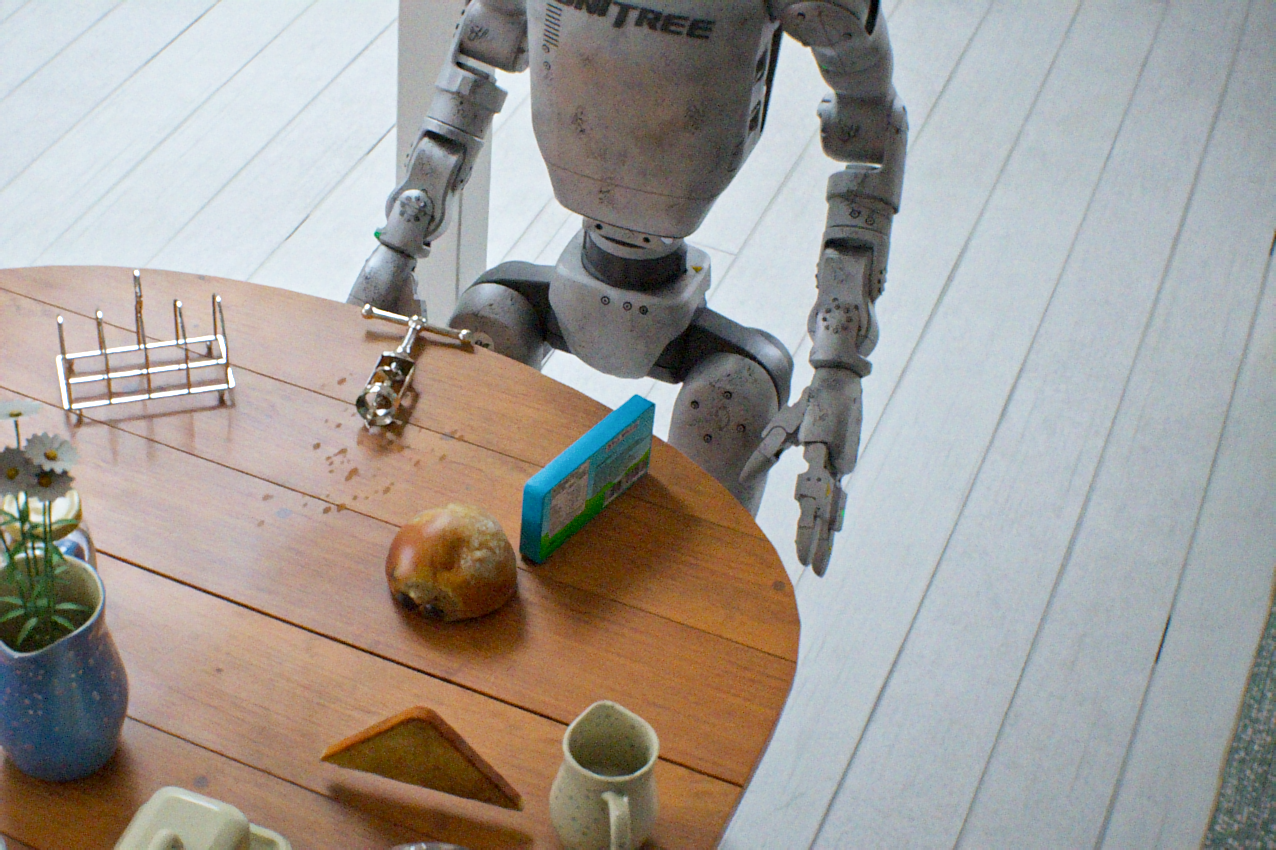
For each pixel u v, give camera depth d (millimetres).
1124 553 2782
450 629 1626
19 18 3738
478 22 1932
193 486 1738
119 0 3792
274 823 1478
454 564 1613
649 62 1724
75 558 1457
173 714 1551
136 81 3583
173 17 3749
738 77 1724
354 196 3341
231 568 1668
